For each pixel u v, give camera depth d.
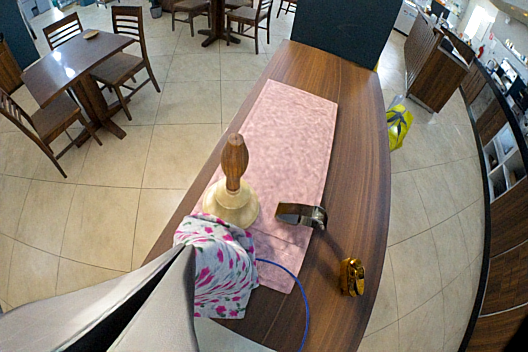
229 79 2.140
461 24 3.162
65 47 1.291
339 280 0.214
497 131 1.109
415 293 0.785
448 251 0.900
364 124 0.390
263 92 0.436
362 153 0.344
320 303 0.197
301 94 0.435
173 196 1.358
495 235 0.638
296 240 0.253
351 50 0.534
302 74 0.490
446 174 1.373
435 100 1.761
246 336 0.177
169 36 2.829
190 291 0.063
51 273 0.916
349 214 0.274
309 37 0.577
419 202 1.238
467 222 0.998
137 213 1.272
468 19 2.656
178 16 3.383
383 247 0.234
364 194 0.293
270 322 0.188
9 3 1.574
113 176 1.433
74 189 1.342
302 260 0.235
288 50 0.566
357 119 0.398
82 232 1.145
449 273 0.774
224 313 0.195
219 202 0.236
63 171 1.348
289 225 0.266
